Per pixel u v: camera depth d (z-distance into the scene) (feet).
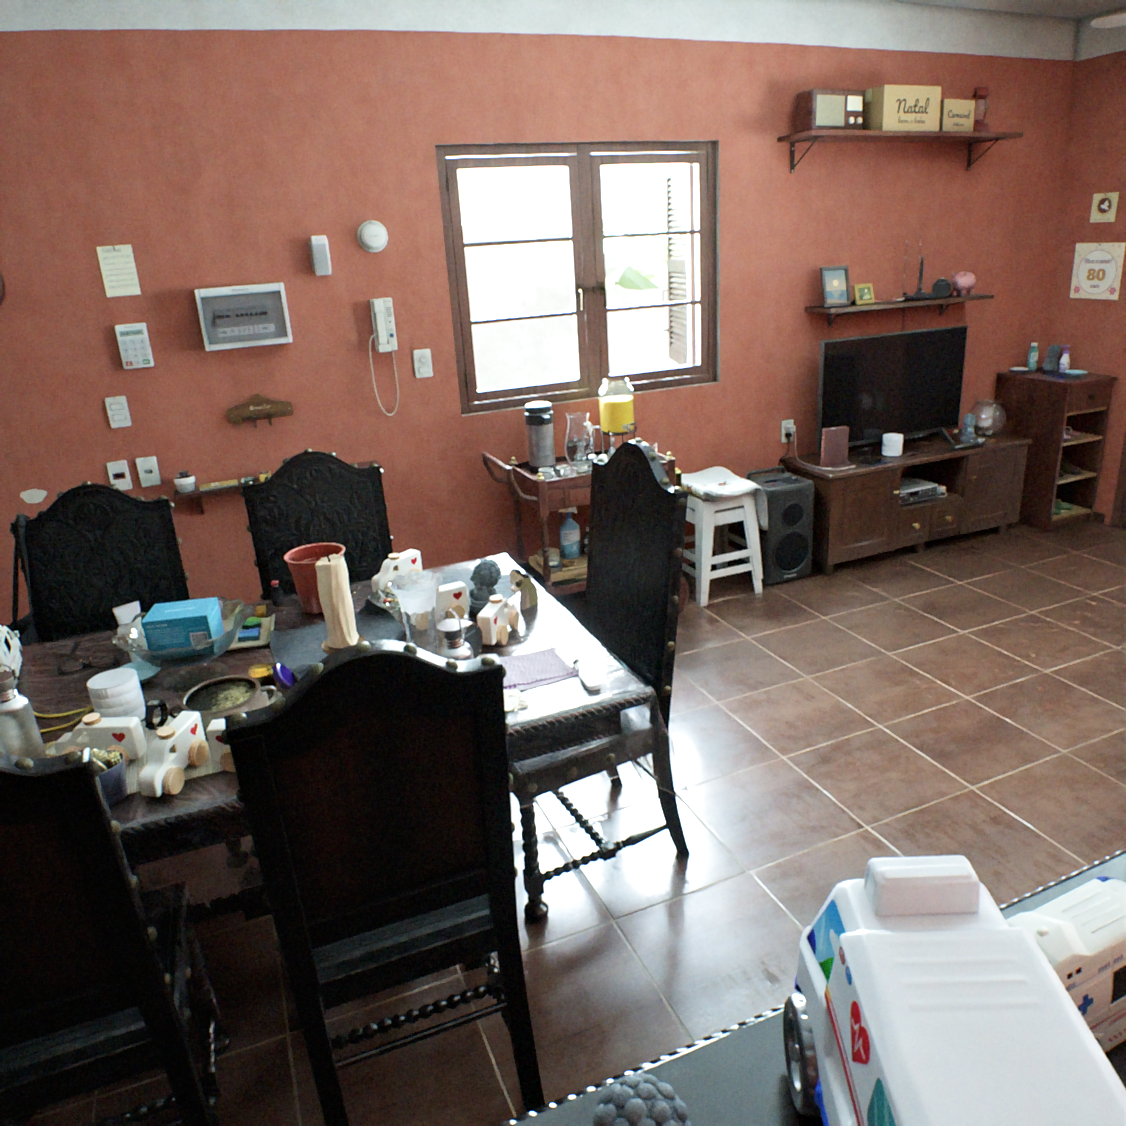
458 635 5.428
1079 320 15.628
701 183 12.832
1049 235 15.660
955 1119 1.565
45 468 10.545
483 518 13.037
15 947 4.092
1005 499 15.309
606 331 12.980
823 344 13.656
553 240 12.254
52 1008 4.261
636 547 7.335
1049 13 14.029
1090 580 13.490
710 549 13.286
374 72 10.605
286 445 11.598
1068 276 15.659
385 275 11.416
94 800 3.909
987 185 14.764
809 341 14.322
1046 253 15.763
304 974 4.851
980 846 7.854
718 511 13.274
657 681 7.287
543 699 5.950
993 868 7.566
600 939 7.105
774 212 13.339
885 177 13.919
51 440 10.477
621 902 7.499
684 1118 1.933
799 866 7.781
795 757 9.430
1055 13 14.038
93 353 10.368
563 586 12.270
